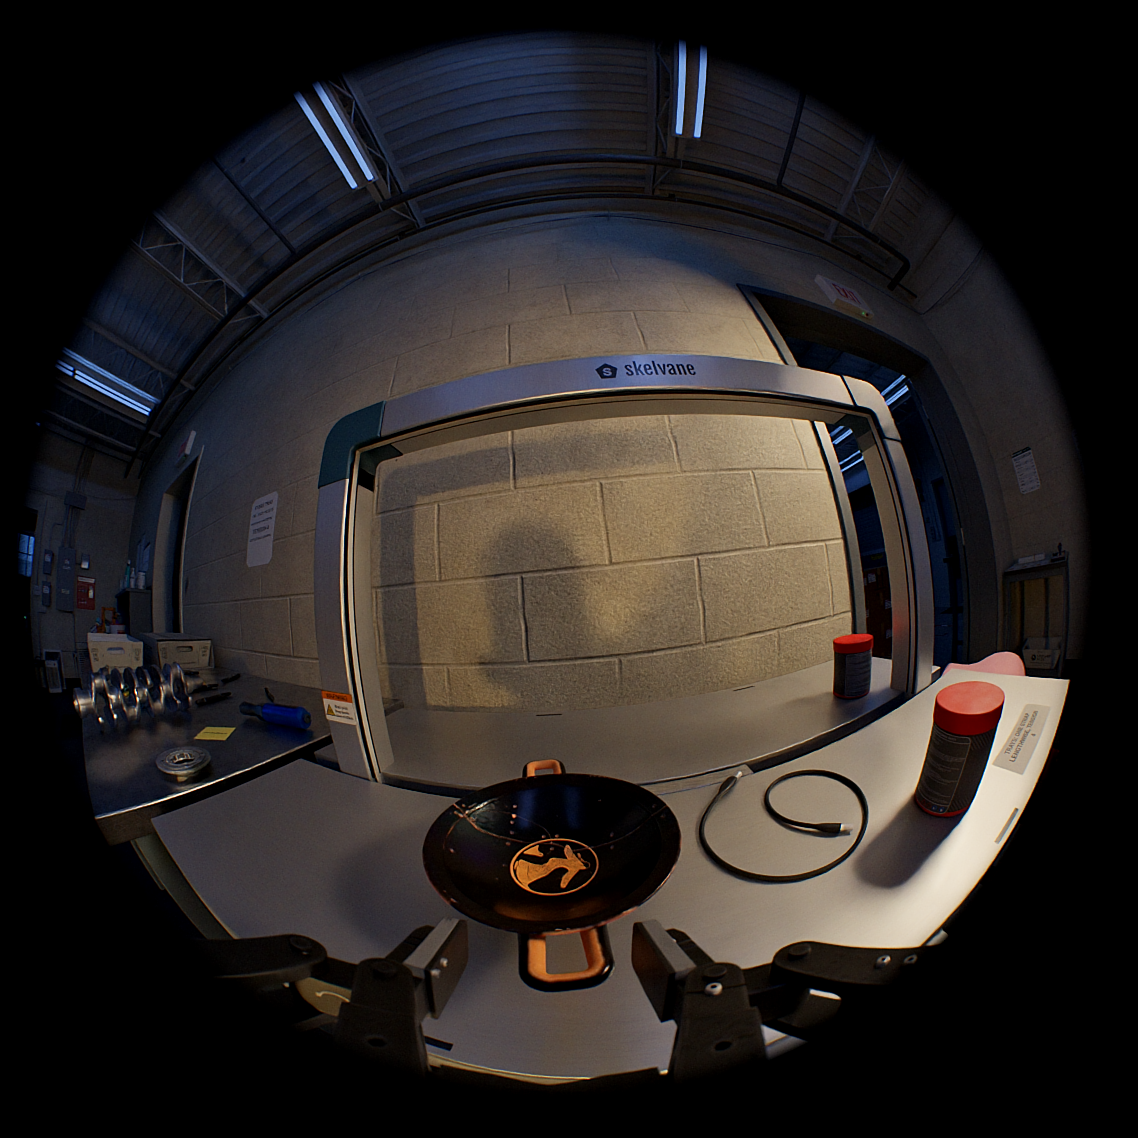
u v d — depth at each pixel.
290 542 0.805
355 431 0.352
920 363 0.654
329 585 0.330
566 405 0.339
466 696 0.687
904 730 0.173
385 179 0.604
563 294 0.808
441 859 0.125
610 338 0.763
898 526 0.276
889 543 0.302
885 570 1.737
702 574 0.664
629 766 0.333
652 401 0.342
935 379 0.606
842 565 0.619
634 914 0.110
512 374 0.335
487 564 0.718
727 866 0.131
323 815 0.195
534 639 0.687
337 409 0.849
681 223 0.839
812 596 0.623
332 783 0.263
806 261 0.754
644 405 0.351
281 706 0.407
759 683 0.532
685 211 0.859
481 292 0.850
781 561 0.644
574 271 0.823
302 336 0.990
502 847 0.165
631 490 0.703
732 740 0.339
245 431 0.947
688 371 0.313
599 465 0.718
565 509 0.714
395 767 0.338
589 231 0.864
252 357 1.082
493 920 0.078
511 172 0.770
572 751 0.398
